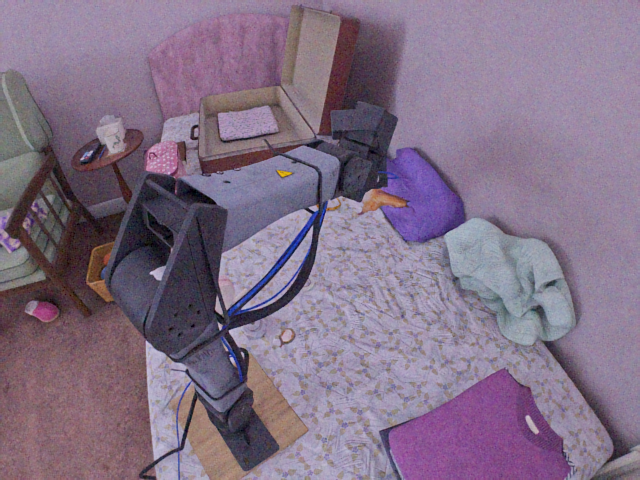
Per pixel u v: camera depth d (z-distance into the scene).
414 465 0.376
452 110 0.788
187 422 0.422
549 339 0.573
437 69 0.789
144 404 0.960
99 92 1.253
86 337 1.131
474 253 0.654
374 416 0.504
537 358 0.564
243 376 0.341
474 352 0.589
